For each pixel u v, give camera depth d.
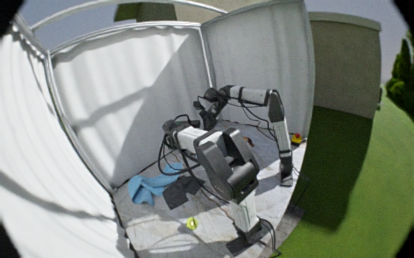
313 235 0.651
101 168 0.641
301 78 0.685
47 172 0.156
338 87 2.202
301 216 0.878
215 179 0.223
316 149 1.612
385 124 1.166
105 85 0.581
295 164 0.649
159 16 1.379
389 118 1.192
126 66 0.644
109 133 0.659
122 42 0.567
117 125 0.696
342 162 1.187
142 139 0.849
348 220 0.543
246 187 0.255
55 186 0.171
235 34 0.826
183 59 0.942
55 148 0.264
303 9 0.377
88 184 0.443
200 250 0.363
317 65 2.405
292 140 0.789
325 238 0.555
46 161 0.175
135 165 0.831
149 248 0.368
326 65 2.202
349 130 1.665
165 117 0.959
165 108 0.938
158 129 0.924
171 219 0.511
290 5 0.435
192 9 1.128
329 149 1.502
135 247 0.363
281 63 0.732
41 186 0.107
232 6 1.369
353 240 0.328
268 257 0.647
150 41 0.699
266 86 0.897
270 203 0.493
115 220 0.464
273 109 0.466
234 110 1.247
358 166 0.972
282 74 0.771
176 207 0.571
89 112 0.545
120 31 0.526
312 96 0.645
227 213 0.504
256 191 0.575
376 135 1.150
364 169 0.868
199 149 0.217
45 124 0.224
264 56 0.784
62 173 0.240
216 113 0.626
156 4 1.272
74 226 0.157
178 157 0.958
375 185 0.571
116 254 0.233
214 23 0.867
